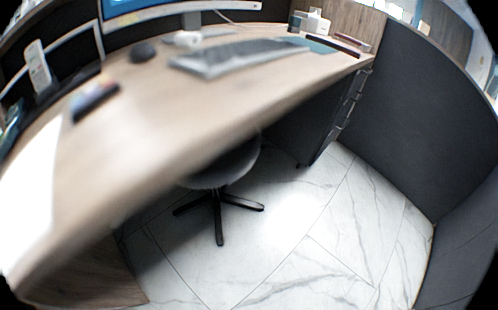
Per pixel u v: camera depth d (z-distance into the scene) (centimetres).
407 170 81.8
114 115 14.6
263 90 18.3
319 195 91.1
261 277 62.1
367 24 56.7
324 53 35.4
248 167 44.6
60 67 26.5
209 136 13.2
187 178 39.0
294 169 102.7
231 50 24.4
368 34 60.3
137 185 10.3
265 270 64.4
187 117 14.4
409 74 55.3
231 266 65.1
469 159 32.7
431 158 62.1
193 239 72.1
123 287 39.9
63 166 9.7
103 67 28.0
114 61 30.1
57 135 12.4
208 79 19.2
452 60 24.8
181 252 67.1
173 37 37.1
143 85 18.9
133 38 43.3
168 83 19.0
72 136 12.3
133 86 18.9
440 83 39.7
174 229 74.2
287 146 99.3
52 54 20.7
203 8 36.1
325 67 27.4
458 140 39.5
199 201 78.6
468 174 34.4
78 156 10.7
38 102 15.4
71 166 9.9
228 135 15.0
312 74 23.5
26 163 8.6
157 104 15.8
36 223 5.3
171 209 81.1
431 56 36.9
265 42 30.4
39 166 8.9
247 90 18.0
